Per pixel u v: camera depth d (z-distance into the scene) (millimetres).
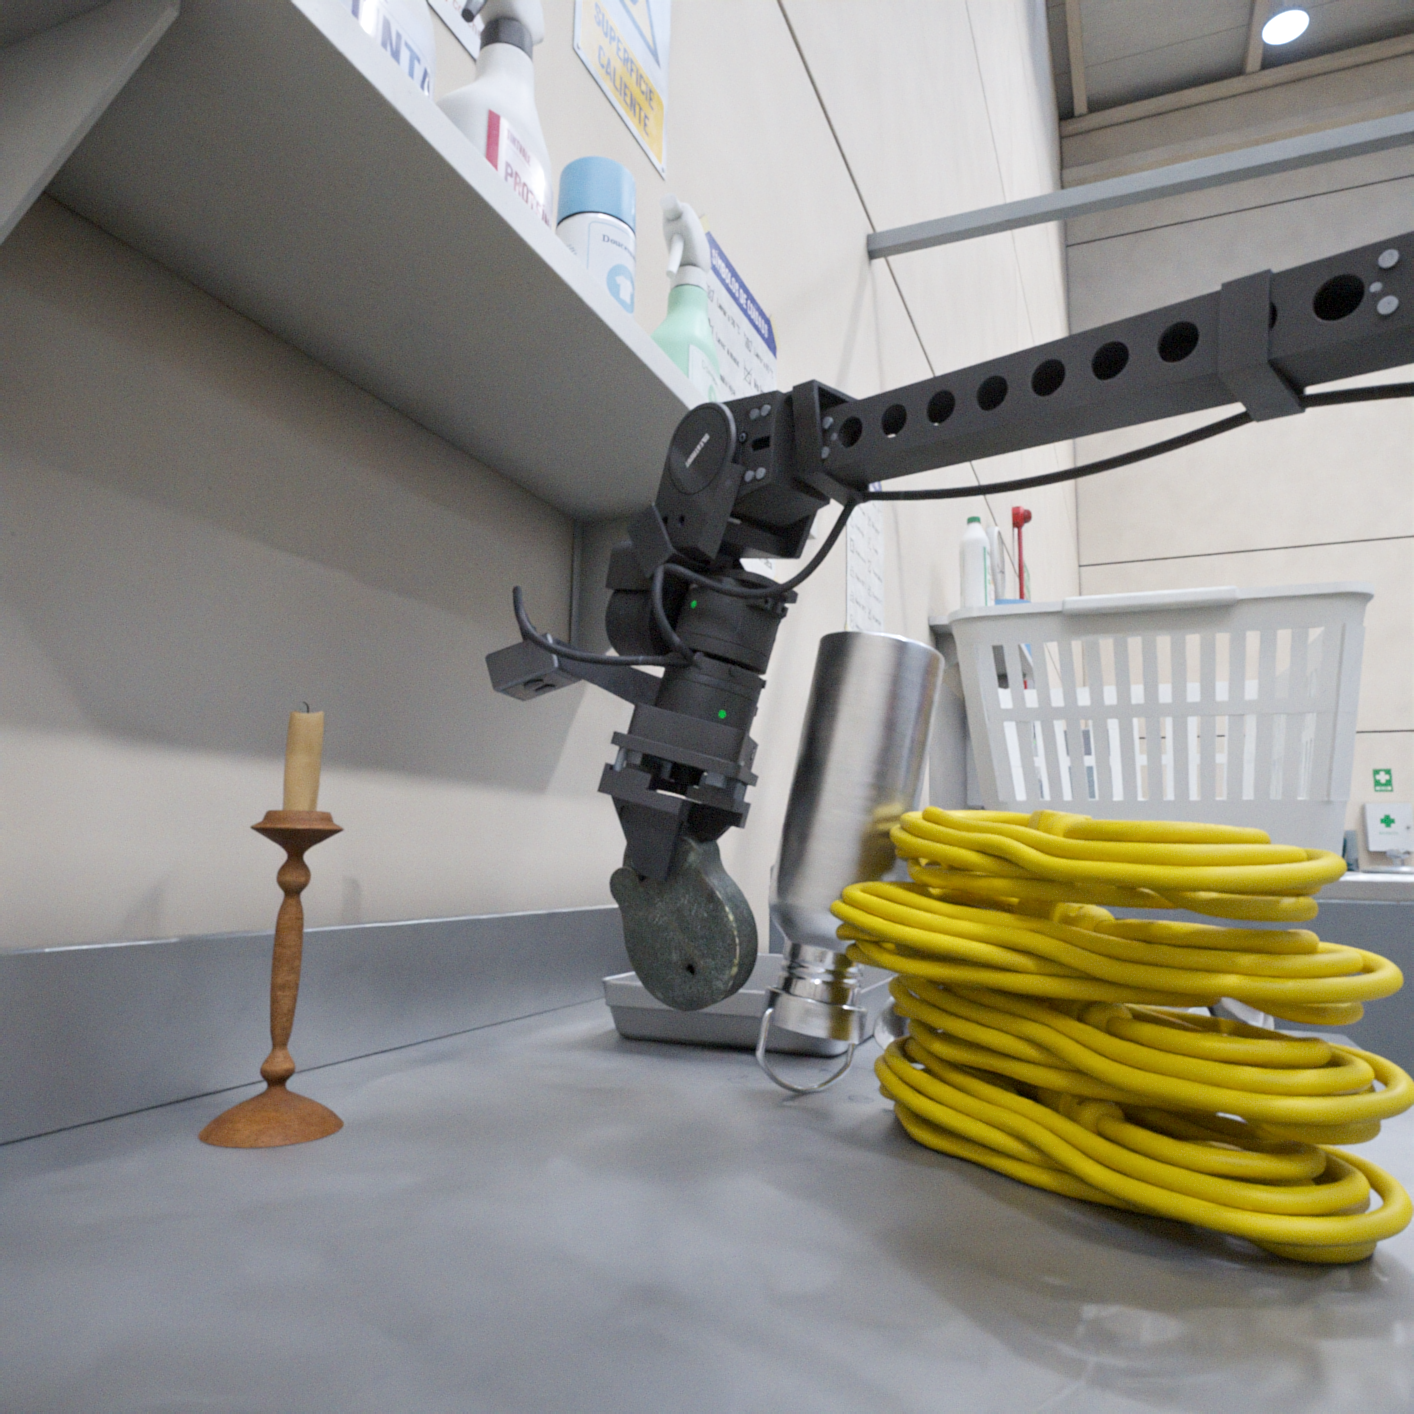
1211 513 11022
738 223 1410
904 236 2125
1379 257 333
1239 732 967
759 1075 581
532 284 559
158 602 538
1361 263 337
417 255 534
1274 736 1387
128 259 530
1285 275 355
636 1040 685
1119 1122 366
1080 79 11277
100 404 512
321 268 547
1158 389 387
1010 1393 236
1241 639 969
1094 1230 343
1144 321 392
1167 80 11579
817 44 1850
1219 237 11437
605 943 896
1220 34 10928
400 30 529
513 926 766
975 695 1061
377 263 542
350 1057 603
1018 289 5661
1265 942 340
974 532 2704
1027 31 7390
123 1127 449
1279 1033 377
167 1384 234
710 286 1296
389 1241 322
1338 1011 338
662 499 566
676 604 588
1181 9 10618
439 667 754
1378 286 332
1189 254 11536
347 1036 602
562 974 827
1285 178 11260
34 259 484
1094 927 390
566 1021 760
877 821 528
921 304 2742
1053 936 388
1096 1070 363
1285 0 10486
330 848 644
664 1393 234
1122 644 1006
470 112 603
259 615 600
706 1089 543
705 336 909
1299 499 10708
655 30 1171
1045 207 2016
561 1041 677
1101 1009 390
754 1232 336
